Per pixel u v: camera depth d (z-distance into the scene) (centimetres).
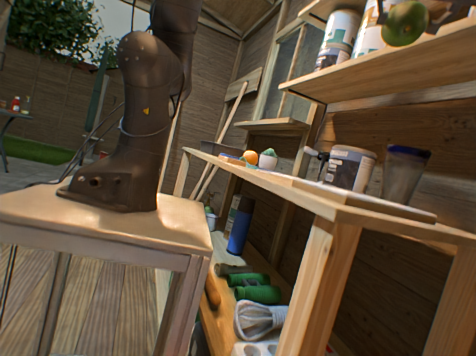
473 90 61.5
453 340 47.0
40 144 522.9
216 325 65.9
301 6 156.2
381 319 69.1
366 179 62.3
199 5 61.7
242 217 113.5
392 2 67.8
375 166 81.9
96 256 45.7
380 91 77.4
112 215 53.7
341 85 80.7
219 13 235.7
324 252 34.0
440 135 66.0
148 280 168.1
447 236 39.5
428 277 61.2
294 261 108.1
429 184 65.8
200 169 259.3
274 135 146.5
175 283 87.0
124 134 58.6
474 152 58.5
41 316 80.1
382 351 67.0
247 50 239.2
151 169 61.7
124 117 60.2
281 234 114.2
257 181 53.7
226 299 78.9
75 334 111.9
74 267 160.5
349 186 61.6
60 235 44.3
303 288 36.1
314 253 35.6
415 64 57.3
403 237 68.7
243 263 109.3
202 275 49.6
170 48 64.0
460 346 47.1
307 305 34.6
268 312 66.2
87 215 50.0
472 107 60.9
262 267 110.5
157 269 165.5
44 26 703.7
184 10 58.5
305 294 35.4
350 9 88.1
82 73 541.2
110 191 58.4
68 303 128.9
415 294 62.9
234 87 228.1
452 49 48.7
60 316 119.4
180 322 49.8
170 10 57.5
